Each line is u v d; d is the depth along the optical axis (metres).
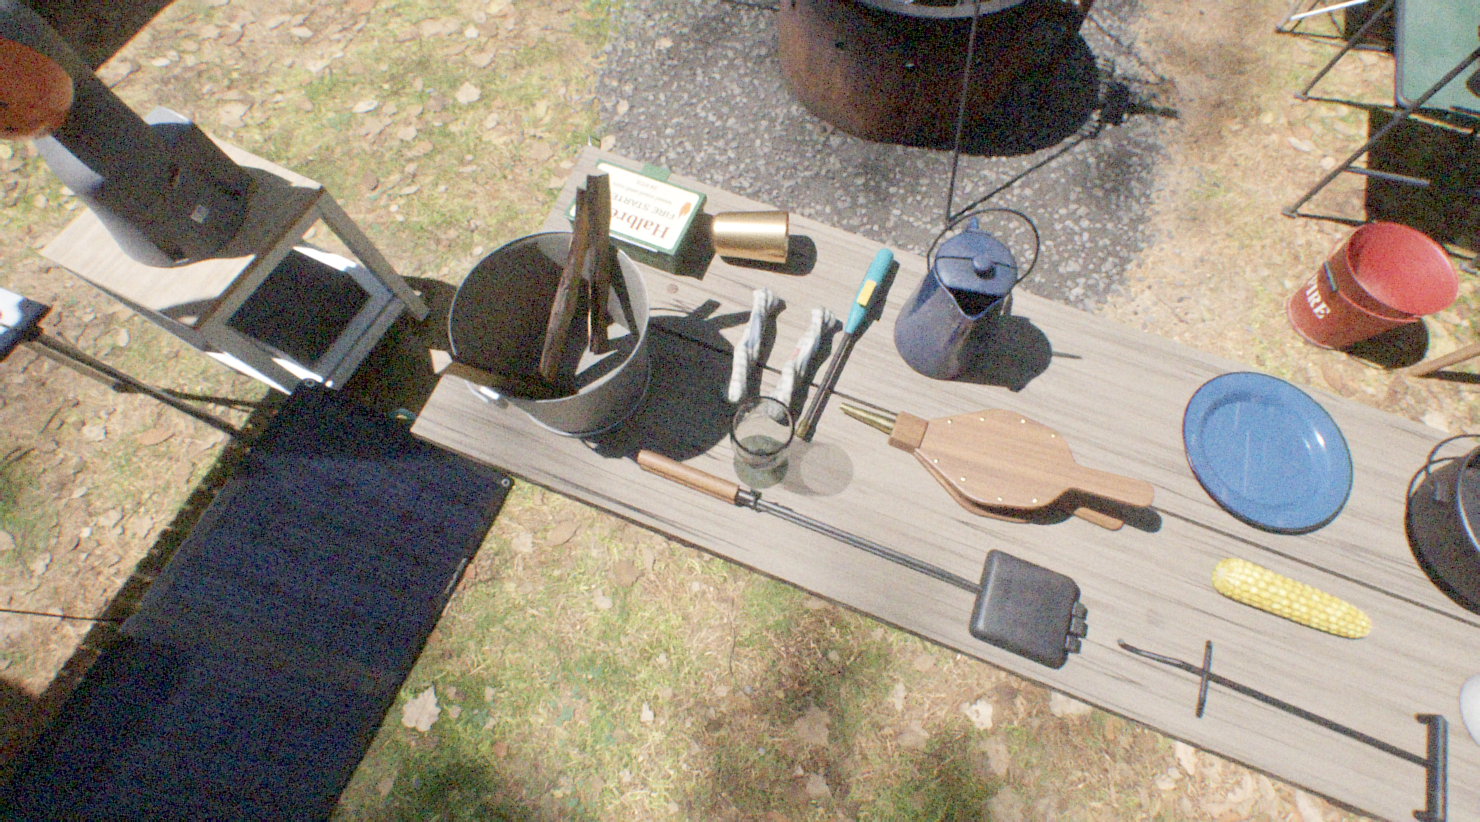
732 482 0.874
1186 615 0.829
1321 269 1.812
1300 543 0.868
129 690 1.201
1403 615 0.838
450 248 1.916
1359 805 0.756
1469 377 1.867
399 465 1.498
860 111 2.030
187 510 1.608
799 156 2.087
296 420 1.382
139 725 1.207
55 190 1.946
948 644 0.806
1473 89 1.518
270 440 1.352
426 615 1.515
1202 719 0.784
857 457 0.892
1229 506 0.861
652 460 0.835
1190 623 0.825
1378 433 0.931
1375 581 0.853
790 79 2.157
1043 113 2.189
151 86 2.105
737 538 0.846
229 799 1.280
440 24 2.247
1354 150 2.172
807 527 0.842
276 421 1.360
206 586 1.277
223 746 1.279
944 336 0.842
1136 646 0.813
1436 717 0.764
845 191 2.042
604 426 0.882
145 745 1.211
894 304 0.984
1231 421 0.928
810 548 0.845
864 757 1.458
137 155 1.133
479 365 0.691
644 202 0.969
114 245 1.283
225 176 1.296
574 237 0.787
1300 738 0.780
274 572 1.344
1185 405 0.938
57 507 1.603
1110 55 2.296
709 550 0.844
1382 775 0.768
